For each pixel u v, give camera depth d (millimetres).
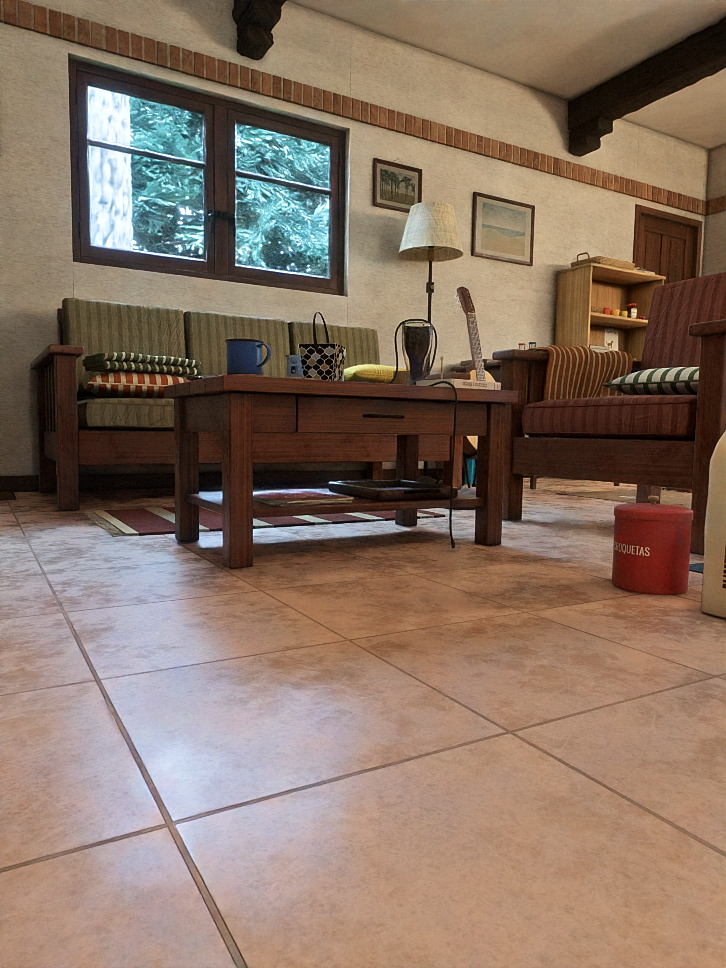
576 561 1690
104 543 1845
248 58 3619
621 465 2028
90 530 2073
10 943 417
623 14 3774
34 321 3218
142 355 2737
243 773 625
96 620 1111
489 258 4508
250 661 926
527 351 2400
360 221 4026
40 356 2718
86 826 539
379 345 4159
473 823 551
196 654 951
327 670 896
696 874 492
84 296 3316
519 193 4603
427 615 1172
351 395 1625
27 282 3190
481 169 4430
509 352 2388
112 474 3437
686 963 409
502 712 770
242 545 1541
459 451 3427
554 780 621
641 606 1257
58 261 3247
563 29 3921
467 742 694
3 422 3188
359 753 667
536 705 792
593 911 452
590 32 3946
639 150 5141
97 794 586
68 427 2518
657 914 450
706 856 513
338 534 2069
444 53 4185
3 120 3090
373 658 946
